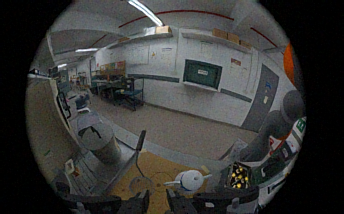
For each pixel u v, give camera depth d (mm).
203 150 1234
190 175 157
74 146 163
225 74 1455
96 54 2651
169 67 1902
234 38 798
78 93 3304
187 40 1383
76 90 3933
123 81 2123
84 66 3639
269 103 1013
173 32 1431
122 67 2270
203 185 176
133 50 1987
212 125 1916
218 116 1938
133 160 264
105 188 116
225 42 1013
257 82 1088
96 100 2619
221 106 1802
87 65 3382
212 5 508
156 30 1300
